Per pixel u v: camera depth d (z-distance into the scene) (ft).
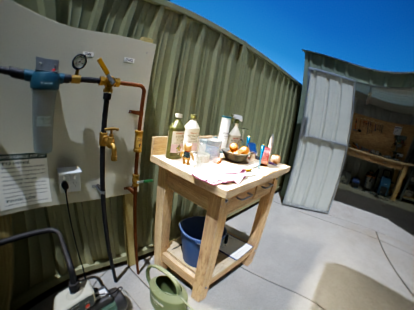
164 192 3.668
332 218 7.728
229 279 4.163
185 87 4.391
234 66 5.467
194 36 4.170
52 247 2.686
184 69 4.236
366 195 11.023
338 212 8.327
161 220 3.790
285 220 7.478
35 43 1.820
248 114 6.444
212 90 4.937
